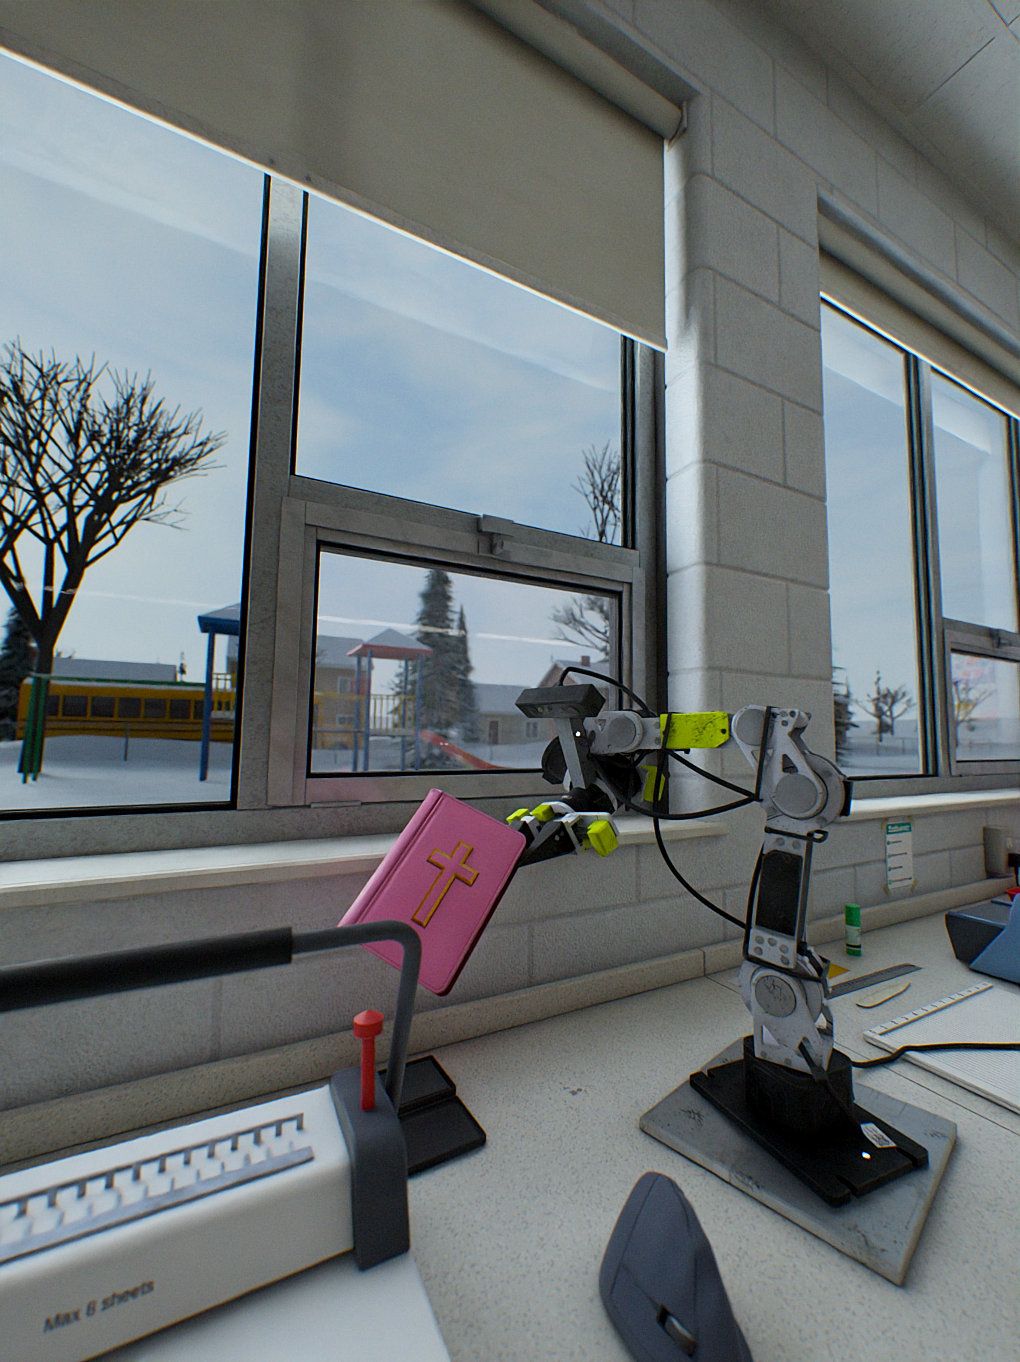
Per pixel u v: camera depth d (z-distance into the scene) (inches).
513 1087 24.54
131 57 27.81
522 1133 21.69
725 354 43.61
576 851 23.75
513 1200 18.55
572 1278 15.89
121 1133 21.46
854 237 56.77
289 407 32.44
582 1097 23.91
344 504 33.60
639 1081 25.07
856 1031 29.60
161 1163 14.69
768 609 44.08
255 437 31.96
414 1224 17.60
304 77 31.94
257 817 30.23
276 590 31.45
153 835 27.94
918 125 59.00
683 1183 19.34
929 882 52.72
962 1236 17.38
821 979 20.87
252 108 30.44
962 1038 28.49
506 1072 25.64
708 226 43.63
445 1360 12.00
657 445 46.03
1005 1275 16.12
